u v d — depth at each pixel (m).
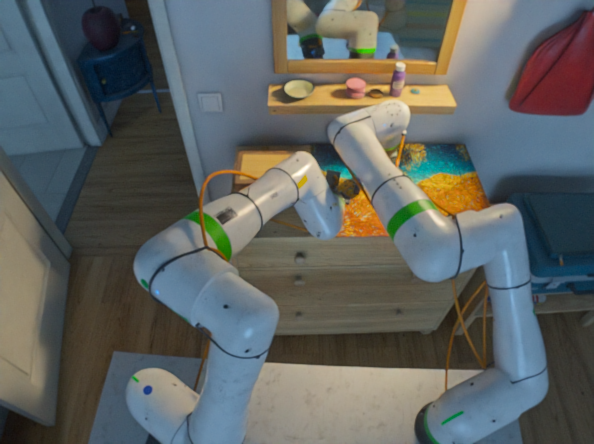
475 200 1.404
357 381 1.166
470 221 0.849
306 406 1.123
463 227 0.838
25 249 1.759
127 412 1.103
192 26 1.207
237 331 0.643
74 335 1.985
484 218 0.854
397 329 1.923
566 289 1.549
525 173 1.749
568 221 1.496
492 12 1.180
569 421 1.723
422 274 0.840
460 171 1.491
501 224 0.860
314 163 1.024
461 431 0.867
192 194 2.571
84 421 1.731
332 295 1.632
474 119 1.513
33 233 1.853
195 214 0.788
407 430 1.080
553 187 1.824
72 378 1.850
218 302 0.658
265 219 0.896
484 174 1.751
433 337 1.996
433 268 0.820
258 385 1.158
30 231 1.827
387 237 1.318
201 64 1.313
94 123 2.730
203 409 0.770
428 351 1.952
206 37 1.238
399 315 1.725
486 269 0.925
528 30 1.222
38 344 1.715
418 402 1.127
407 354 1.944
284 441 1.065
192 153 1.600
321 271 1.484
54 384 1.780
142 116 3.063
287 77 1.363
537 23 1.202
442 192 1.426
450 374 1.175
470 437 0.872
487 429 0.875
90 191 2.588
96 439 1.054
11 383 1.446
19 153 2.779
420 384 1.158
